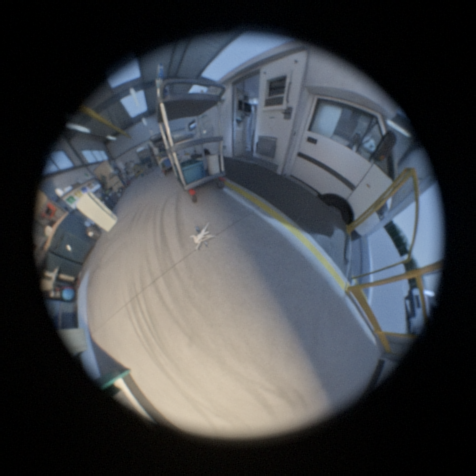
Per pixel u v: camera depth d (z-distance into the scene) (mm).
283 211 722
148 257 467
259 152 1087
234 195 806
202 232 572
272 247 544
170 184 1050
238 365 162
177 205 749
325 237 598
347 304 262
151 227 611
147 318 240
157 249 507
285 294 395
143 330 178
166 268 446
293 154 936
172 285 397
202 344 231
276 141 803
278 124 567
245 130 1373
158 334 203
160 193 928
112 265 348
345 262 454
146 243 525
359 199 486
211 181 977
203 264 481
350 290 294
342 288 345
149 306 291
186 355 167
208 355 192
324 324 241
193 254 509
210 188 882
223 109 749
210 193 828
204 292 400
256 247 543
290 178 1170
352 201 597
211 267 475
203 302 371
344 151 330
